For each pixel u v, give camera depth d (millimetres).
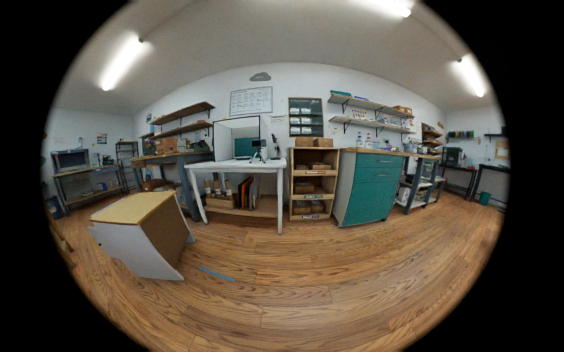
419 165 665
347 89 1090
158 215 382
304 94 1179
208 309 195
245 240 812
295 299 307
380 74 868
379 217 800
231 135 1312
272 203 1159
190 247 618
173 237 446
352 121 1093
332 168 1031
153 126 1399
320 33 510
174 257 368
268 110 1261
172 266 311
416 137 1065
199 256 554
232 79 1185
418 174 678
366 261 455
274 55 932
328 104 1179
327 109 1197
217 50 712
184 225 630
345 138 1258
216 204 1002
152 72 618
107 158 854
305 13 294
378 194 750
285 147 1356
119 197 1016
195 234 788
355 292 267
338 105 1167
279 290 371
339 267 477
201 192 1261
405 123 1055
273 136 1003
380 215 794
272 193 1506
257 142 768
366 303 176
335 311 193
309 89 1155
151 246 247
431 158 569
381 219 855
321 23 379
